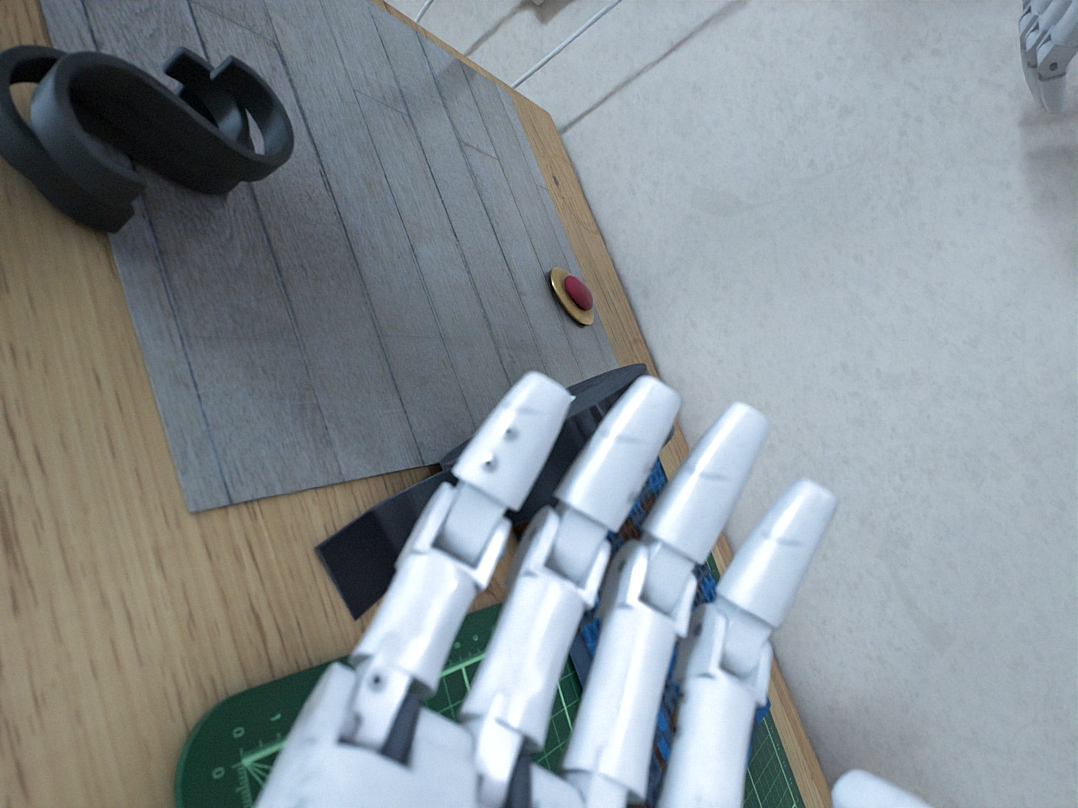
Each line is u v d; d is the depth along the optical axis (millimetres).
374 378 243
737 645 131
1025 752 421
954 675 438
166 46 223
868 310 450
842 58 449
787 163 471
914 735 452
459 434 272
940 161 425
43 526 142
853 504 462
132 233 185
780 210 475
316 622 186
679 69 505
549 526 124
